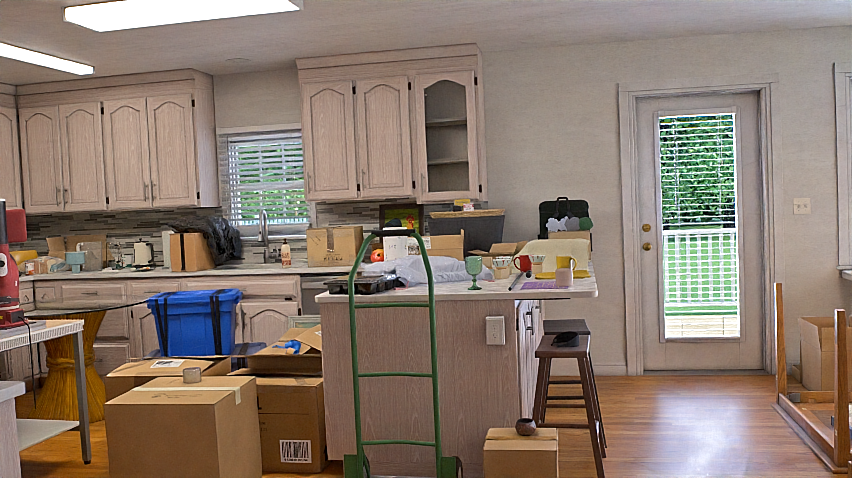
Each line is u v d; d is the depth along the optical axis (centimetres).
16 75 564.5
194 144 580.7
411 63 544.6
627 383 534.5
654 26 500.7
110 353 570.6
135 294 563.5
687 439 405.7
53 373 494.5
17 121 610.4
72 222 640.7
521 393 350.4
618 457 383.3
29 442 371.4
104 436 457.3
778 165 528.0
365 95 551.0
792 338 534.4
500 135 566.6
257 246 608.7
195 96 579.0
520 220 567.4
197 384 357.7
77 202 602.3
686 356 560.7
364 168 553.3
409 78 545.1
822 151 523.4
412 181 548.0
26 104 607.9
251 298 547.6
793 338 534.2
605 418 452.5
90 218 637.0
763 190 538.3
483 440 351.3
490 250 518.9
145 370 390.1
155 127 584.9
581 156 556.0
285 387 379.3
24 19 408.9
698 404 472.1
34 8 388.9
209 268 567.5
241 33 470.9
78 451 429.0
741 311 550.4
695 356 559.4
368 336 359.2
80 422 404.5
